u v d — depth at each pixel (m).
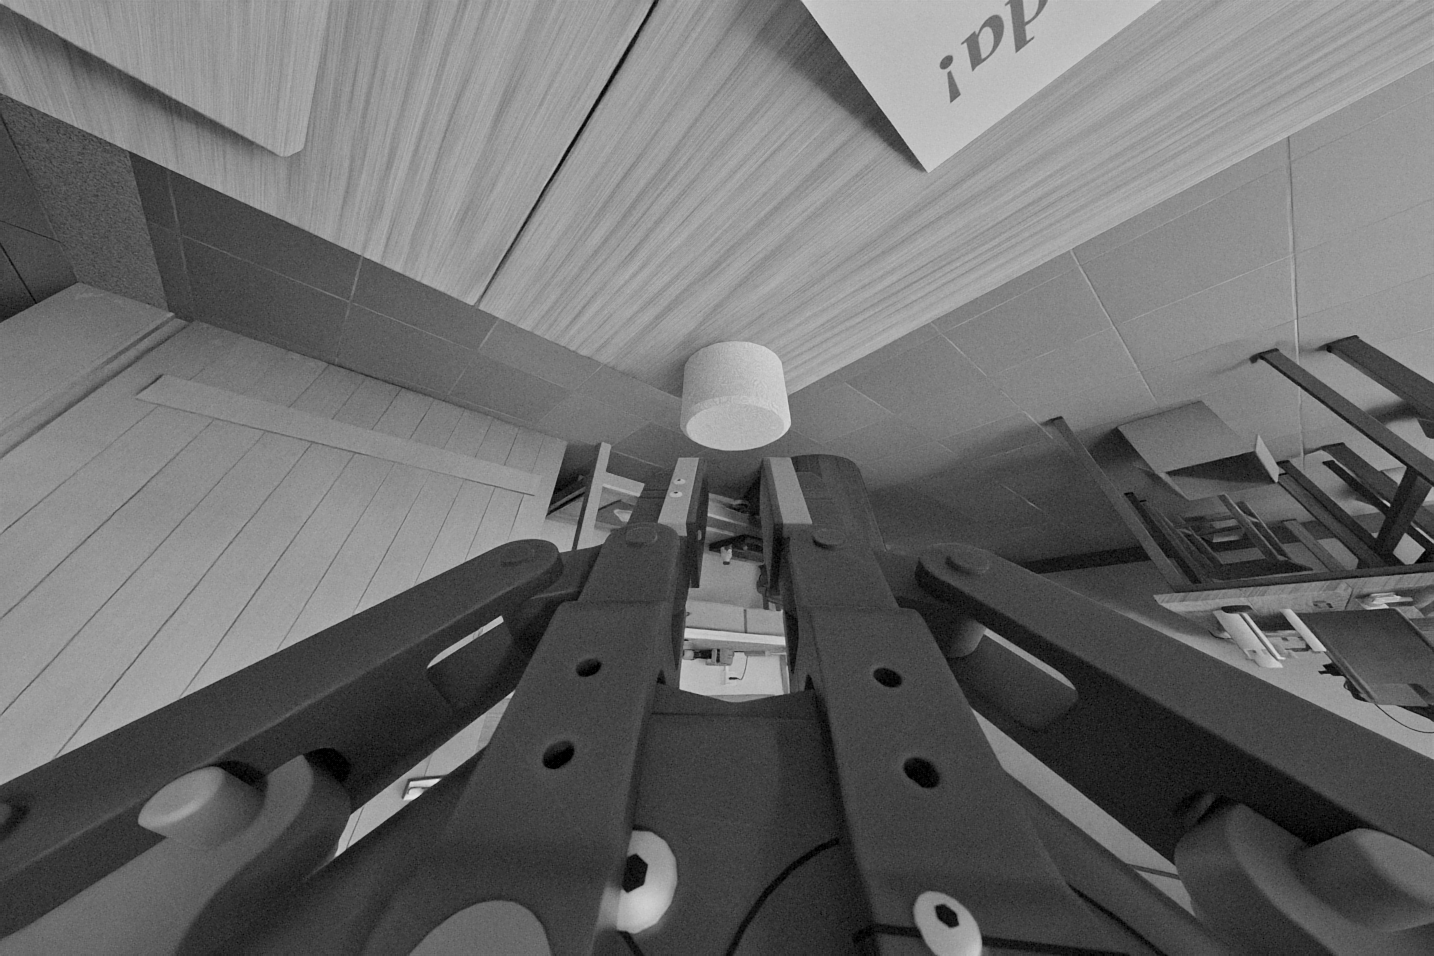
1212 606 1.109
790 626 0.073
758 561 2.454
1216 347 1.182
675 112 0.118
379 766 0.053
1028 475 1.935
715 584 2.465
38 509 0.817
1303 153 0.748
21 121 0.730
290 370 1.206
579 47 0.106
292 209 0.144
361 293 1.054
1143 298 1.035
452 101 0.116
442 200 0.140
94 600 0.804
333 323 1.145
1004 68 0.106
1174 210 0.841
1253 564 1.898
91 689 0.754
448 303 1.079
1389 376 1.060
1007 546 2.963
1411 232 0.875
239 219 0.884
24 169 0.802
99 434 0.915
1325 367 1.250
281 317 1.128
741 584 2.596
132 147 0.127
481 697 0.062
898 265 0.160
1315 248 0.910
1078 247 0.916
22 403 0.882
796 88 0.112
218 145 0.126
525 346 1.216
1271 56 0.105
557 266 0.162
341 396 1.254
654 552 0.067
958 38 0.100
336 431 1.186
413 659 0.052
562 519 1.952
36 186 0.829
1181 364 1.247
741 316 0.184
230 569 0.935
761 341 0.197
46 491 0.833
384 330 1.166
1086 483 2.005
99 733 0.737
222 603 0.902
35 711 0.711
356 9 0.100
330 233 0.151
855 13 0.094
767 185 0.135
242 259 0.971
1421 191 0.803
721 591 2.467
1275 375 1.286
